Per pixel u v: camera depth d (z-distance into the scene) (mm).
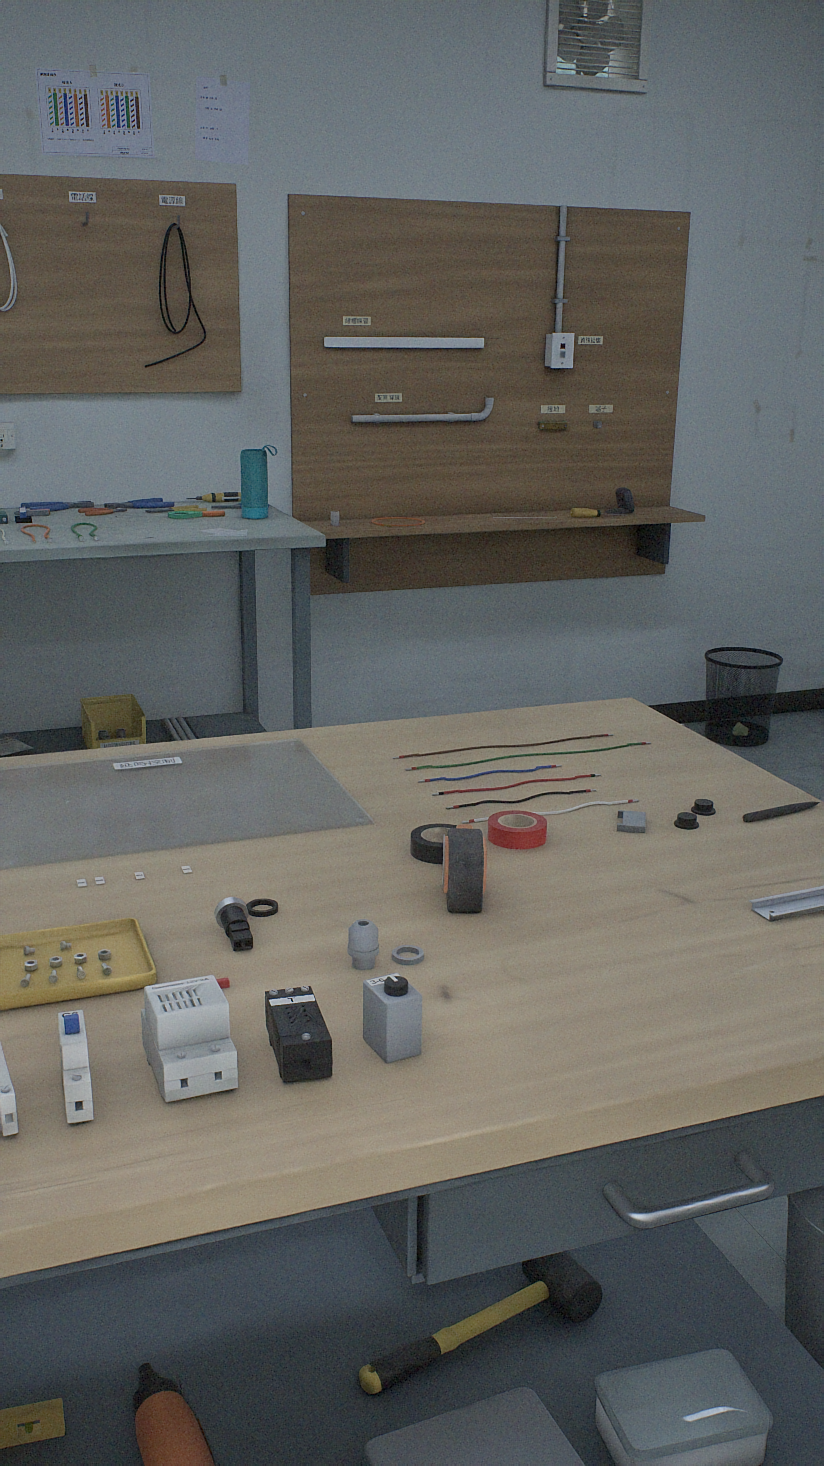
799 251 4279
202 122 3541
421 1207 982
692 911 1210
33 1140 863
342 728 1727
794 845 1364
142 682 3942
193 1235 826
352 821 1413
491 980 1080
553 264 3981
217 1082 909
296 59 3577
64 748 3686
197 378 3715
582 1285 1593
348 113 3666
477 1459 1318
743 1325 1608
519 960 1114
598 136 3933
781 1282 1965
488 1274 1689
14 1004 1022
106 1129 876
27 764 1575
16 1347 1558
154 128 3505
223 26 3489
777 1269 1992
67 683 3864
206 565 3905
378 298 3828
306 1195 847
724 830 1402
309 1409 1476
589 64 3843
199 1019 910
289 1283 1669
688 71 3970
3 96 3359
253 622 3944
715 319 4246
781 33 4037
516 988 1068
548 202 3940
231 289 3676
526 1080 940
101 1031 995
